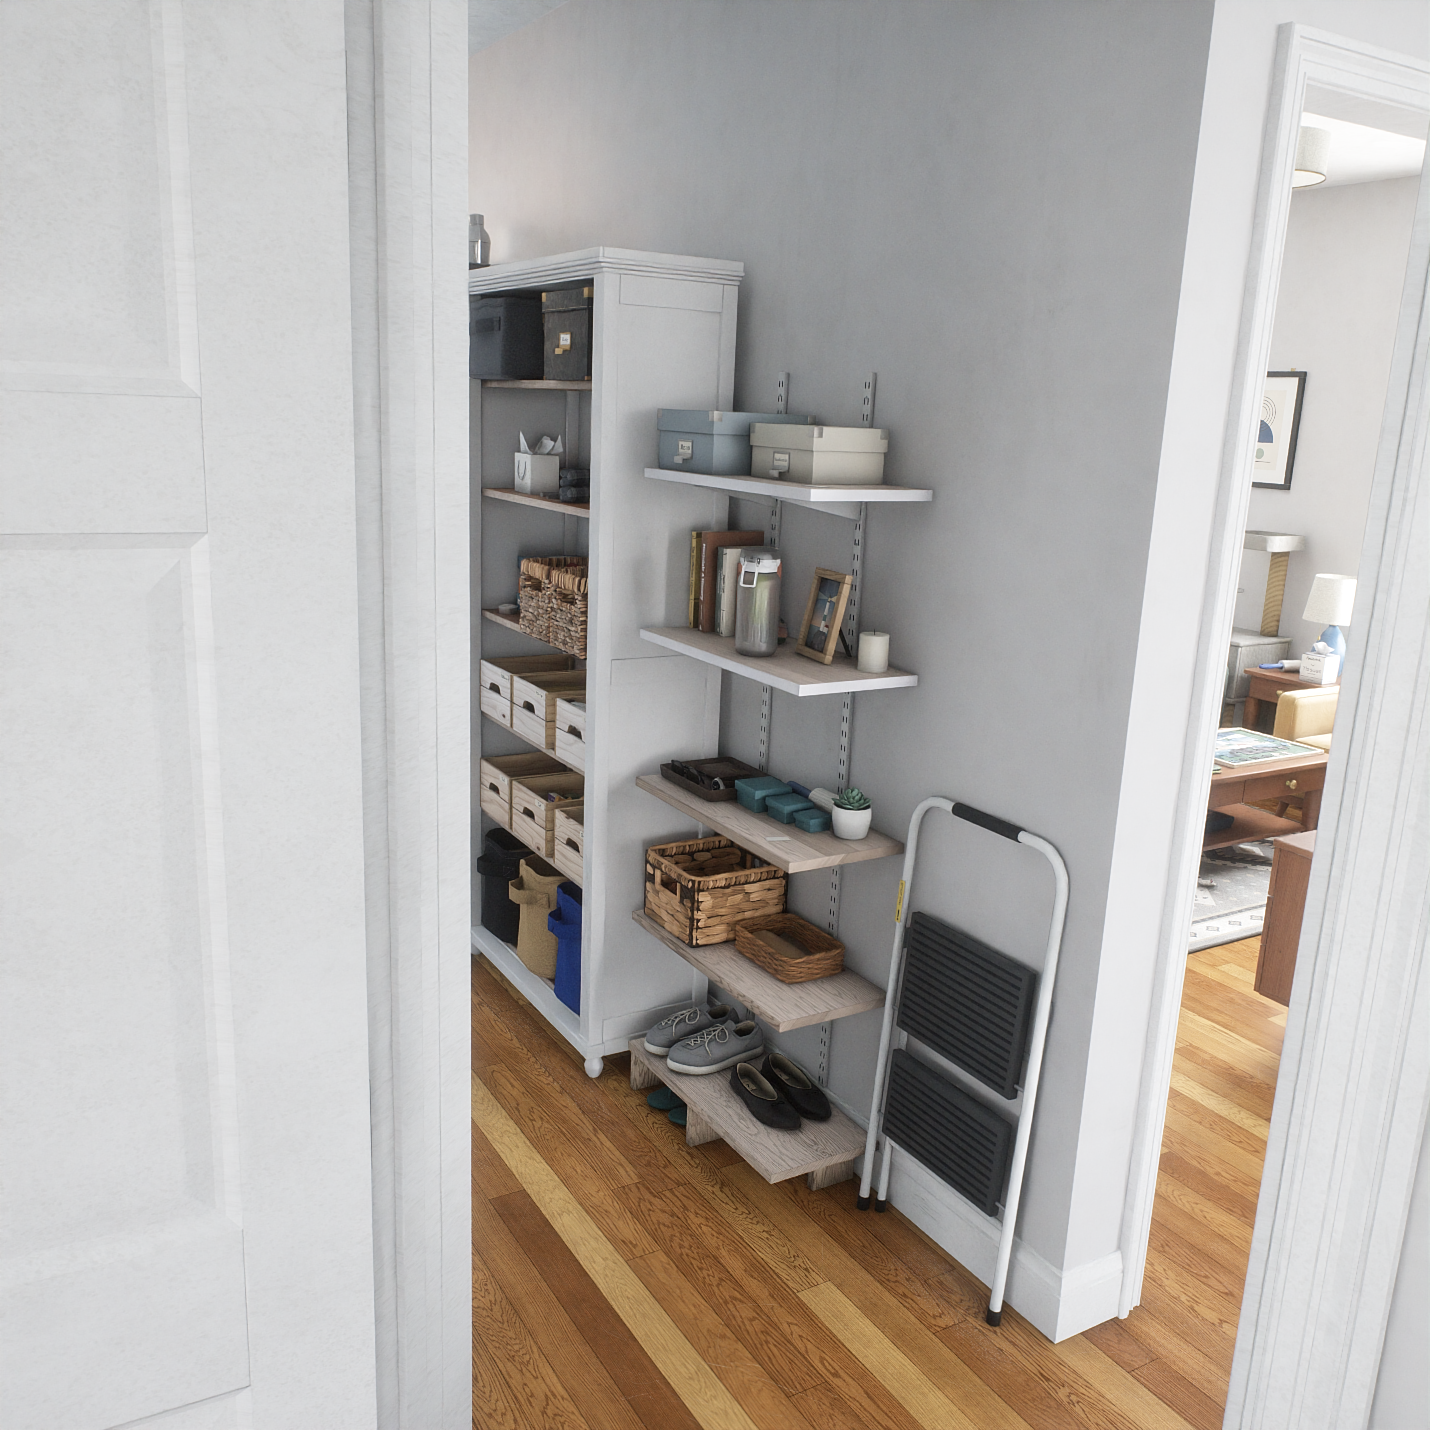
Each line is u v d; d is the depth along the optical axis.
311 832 1.076
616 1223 2.722
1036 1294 2.452
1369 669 0.770
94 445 0.936
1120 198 2.084
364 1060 1.146
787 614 3.005
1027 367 2.290
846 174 2.680
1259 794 4.895
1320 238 6.048
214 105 0.923
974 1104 2.494
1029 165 2.245
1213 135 1.963
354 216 1.033
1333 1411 0.849
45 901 0.993
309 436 1.005
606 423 2.904
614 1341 2.380
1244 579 6.557
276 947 1.085
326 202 0.973
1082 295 2.168
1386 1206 0.803
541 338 3.369
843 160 2.684
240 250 0.952
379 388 1.088
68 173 0.893
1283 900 3.512
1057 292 2.215
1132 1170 2.438
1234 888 4.845
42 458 0.922
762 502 2.963
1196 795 2.256
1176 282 2.005
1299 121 2.033
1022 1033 2.386
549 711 3.384
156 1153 1.078
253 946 1.075
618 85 3.484
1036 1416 2.244
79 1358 1.084
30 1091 1.019
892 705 2.699
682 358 2.977
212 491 0.981
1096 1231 2.434
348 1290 1.190
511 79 4.078
